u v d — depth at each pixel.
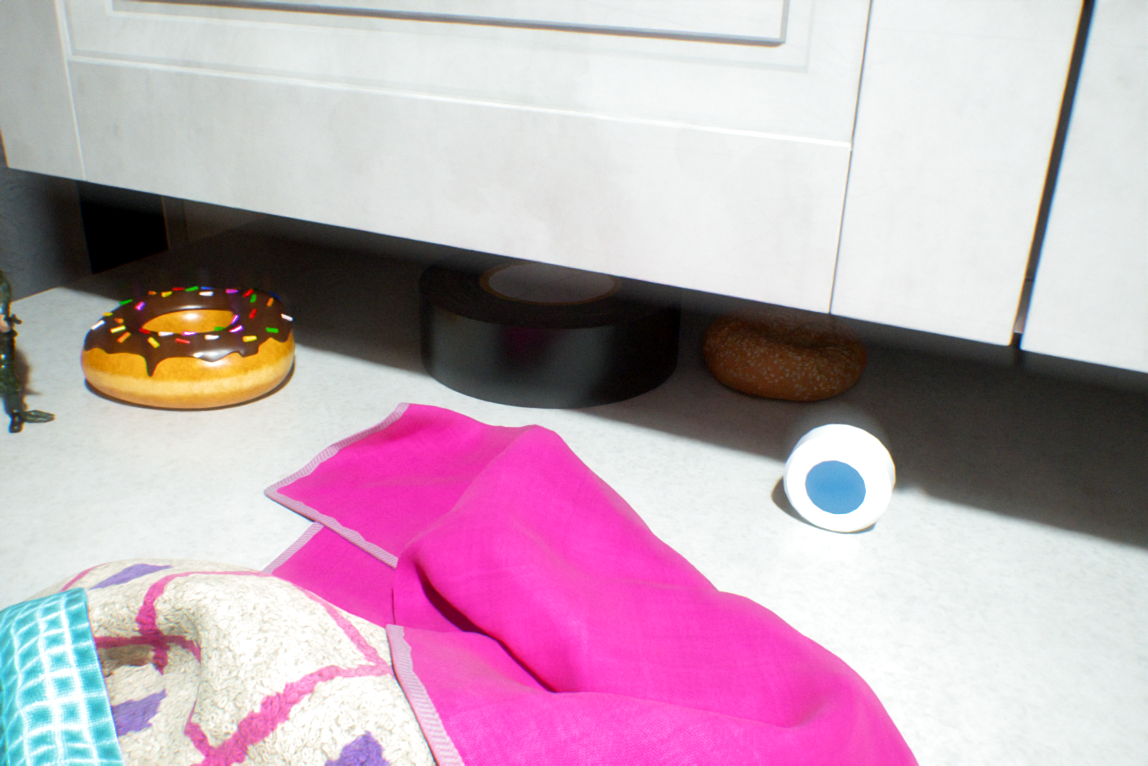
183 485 0.428
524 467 0.377
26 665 0.251
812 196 0.333
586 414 0.499
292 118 0.418
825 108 0.327
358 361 0.551
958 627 0.353
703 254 0.358
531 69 0.370
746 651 0.303
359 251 0.730
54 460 0.444
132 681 0.277
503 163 0.381
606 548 0.361
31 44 0.472
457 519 0.347
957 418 0.504
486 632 0.319
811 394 0.509
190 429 0.474
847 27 0.314
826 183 0.330
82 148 0.482
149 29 0.447
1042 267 0.309
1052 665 0.336
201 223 0.956
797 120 0.330
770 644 0.305
